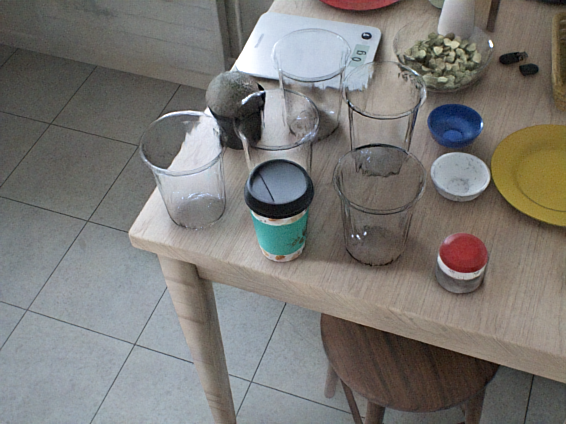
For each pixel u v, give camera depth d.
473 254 0.969
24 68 2.493
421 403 1.230
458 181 1.124
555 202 1.091
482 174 1.105
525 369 1.068
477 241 0.983
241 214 1.104
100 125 2.311
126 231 2.049
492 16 1.322
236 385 1.752
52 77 2.460
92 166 2.205
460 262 0.964
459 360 1.275
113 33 2.256
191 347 1.376
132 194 2.131
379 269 1.035
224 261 1.053
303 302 1.141
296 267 1.042
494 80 1.265
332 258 1.049
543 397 1.707
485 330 0.970
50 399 1.747
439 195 1.113
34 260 1.999
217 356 1.410
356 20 1.380
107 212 2.093
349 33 1.329
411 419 1.685
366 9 1.367
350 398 1.511
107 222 2.071
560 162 1.139
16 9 2.440
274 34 1.335
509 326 0.972
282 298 1.154
